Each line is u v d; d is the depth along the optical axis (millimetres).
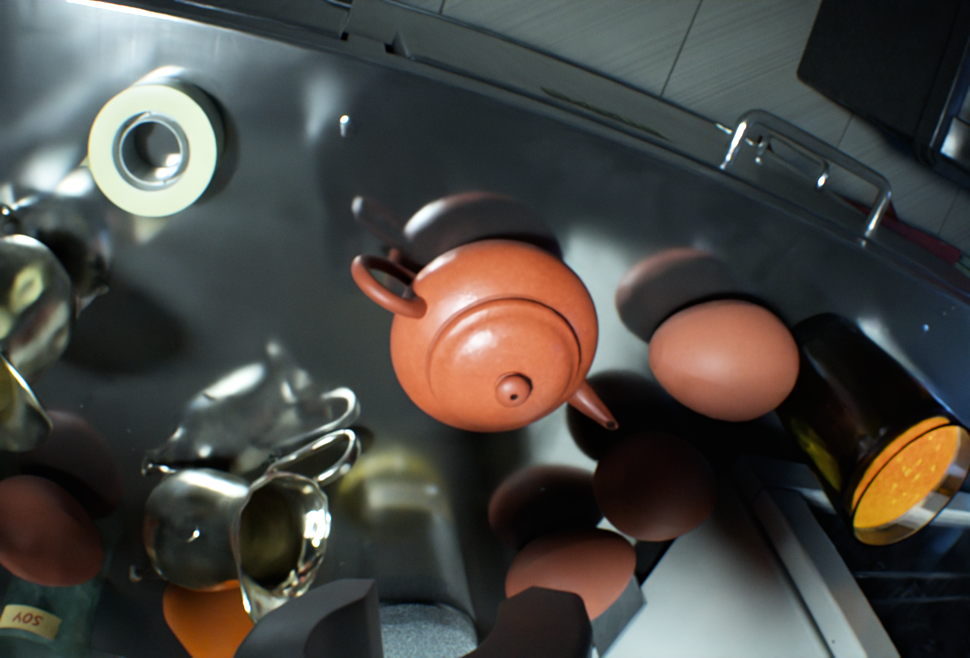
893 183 1295
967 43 698
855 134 1227
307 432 359
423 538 411
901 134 851
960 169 791
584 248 328
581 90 429
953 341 399
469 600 448
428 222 310
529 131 295
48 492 326
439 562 424
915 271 378
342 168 292
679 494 344
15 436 226
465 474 389
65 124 259
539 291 283
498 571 436
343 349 337
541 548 391
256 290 315
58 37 239
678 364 317
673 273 341
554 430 381
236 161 283
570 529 402
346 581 216
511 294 280
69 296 267
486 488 396
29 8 229
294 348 333
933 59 781
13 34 233
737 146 411
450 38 655
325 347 335
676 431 396
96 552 344
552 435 383
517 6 1040
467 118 288
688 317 323
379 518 398
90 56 247
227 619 389
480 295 280
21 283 240
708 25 1089
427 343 287
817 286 358
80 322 308
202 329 320
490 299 280
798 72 1139
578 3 1048
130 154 264
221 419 348
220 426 350
